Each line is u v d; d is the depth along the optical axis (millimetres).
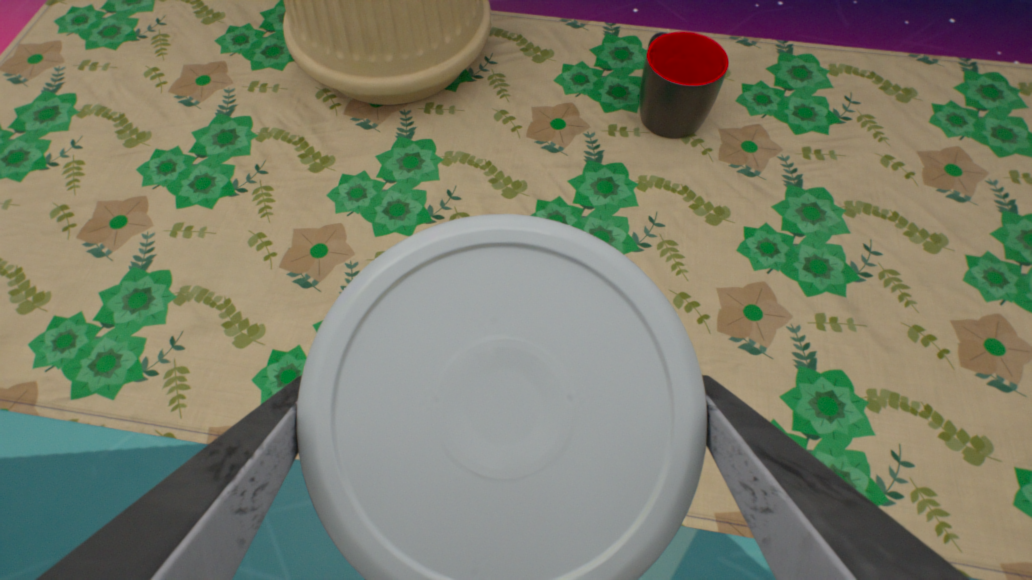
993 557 503
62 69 787
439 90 760
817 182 694
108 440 553
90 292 627
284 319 611
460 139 728
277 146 723
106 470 540
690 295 623
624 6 848
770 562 105
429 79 700
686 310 615
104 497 529
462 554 126
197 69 788
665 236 659
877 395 571
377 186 694
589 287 139
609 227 665
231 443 116
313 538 512
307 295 625
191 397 572
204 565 93
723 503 524
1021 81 771
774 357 589
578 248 140
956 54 797
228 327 607
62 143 726
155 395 573
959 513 520
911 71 781
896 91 764
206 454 112
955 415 561
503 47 807
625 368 136
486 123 741
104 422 560
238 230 664
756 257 645
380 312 136
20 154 718
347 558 126
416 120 743
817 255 646
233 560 103
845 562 85
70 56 799
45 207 680
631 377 135
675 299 621
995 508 522
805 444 548
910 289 626
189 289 628
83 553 85
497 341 136
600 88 769
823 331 603
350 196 687
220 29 825
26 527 517
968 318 609
